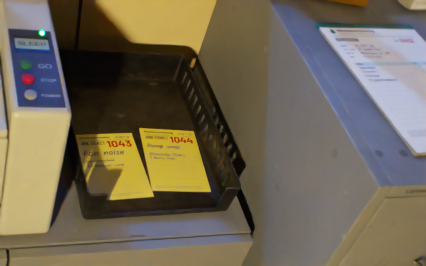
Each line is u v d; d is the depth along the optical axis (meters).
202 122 1.184
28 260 0.924
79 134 1.115
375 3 1.203
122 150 1.116
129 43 1.326
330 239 0.926
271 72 1.084
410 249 0.977
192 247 1.023
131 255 0.990
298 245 1.006
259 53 1.123
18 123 0.777
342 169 0.899
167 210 1.039
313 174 0.966
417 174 0.866
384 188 0.830
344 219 0.894
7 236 0.932
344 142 0.894
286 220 1.039
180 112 1.236
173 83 1.294
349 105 0.937
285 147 1.042
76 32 1.186
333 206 0.919
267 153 1.097
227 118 1.243
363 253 0.943
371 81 0.992
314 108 0.964
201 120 1.243
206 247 1.035
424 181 0.860
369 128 0.910
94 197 0.954
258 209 1.127
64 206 1.000
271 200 1.084
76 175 1.021
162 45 1.354
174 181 1.099
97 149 1.100
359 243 0.917
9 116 0.787
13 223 0.907
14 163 0.823
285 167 1.042
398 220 0.902
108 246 0.974
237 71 1.203
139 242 0.996
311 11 1.108
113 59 1.219
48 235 0.954
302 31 1.050
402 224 0.913
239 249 1.068
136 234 1.002
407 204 0.877
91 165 1.070
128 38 1.316
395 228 0.916
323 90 0.945
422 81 1.037
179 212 1.050
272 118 1.081
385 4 1.213
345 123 0.902
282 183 1.051
